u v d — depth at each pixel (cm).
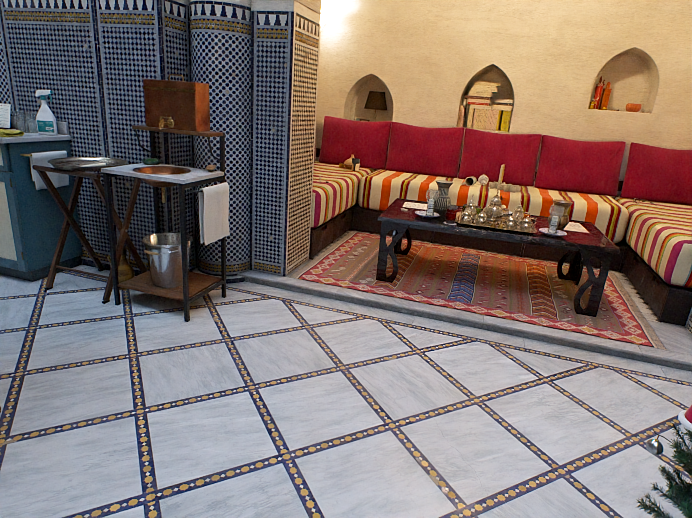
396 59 467.8
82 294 278.6
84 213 310.3
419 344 250.5
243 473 155.6
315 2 291.1
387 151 485.1
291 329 256.0
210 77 274.1
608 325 279.9
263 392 199.3
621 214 369.0
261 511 141.8
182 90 243.5
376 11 461.0
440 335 262.5
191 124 247.7
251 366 217.8
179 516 138.0
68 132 294.3
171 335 239.8
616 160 420.7
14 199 268.4
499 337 265.7
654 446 128.5
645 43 400.8
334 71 490.5
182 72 278.1
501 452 174.7
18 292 274.6
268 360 223.9
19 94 298.9
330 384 208.7
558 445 180.9
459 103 461.3
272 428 177.9
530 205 387.9
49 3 272.7
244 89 282.9
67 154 296.7
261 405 190.7
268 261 318.6
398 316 282.5
